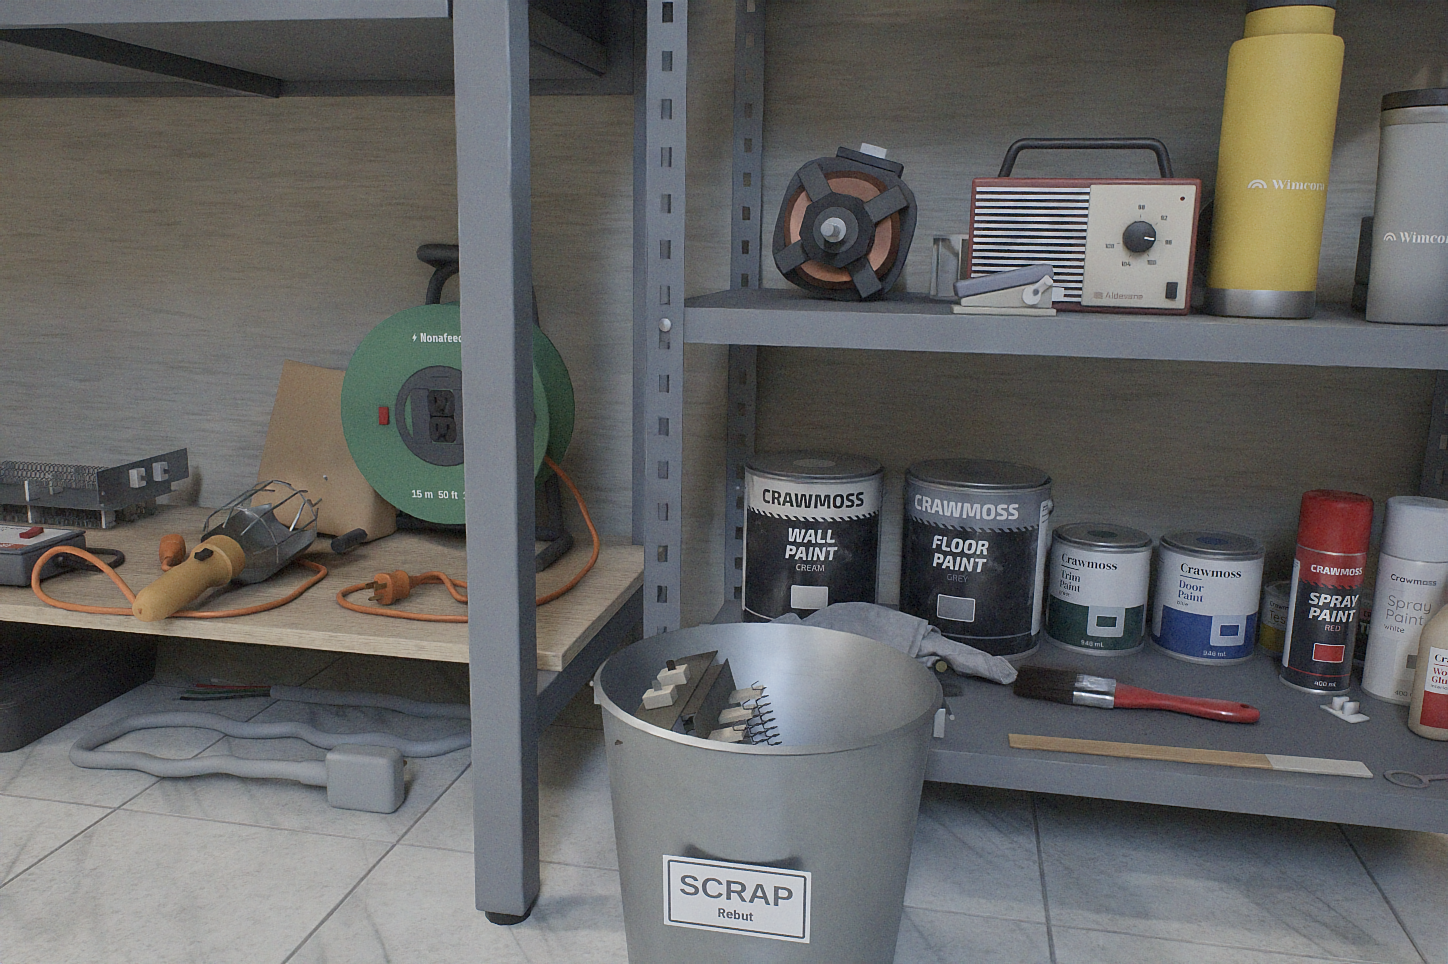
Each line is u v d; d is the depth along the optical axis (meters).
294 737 1.384
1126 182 1.012
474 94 0.878
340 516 1.419
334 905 1.042
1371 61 1.265
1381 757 1.050
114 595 1.220
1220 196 1.018
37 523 1.500
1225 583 1.254
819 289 1.184
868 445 1.451
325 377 1.398
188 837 1.153
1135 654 1.302
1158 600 1.311
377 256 1.529
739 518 1.447
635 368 1.412
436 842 1.152
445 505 1.359
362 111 1.495
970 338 0.975
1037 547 1.266
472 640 0.966
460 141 0.887
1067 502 1.417
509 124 0.878
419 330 1.323
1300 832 1.203
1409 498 1.175
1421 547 1.140
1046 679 1.175
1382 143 0.960
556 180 1.464
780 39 1.379
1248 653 1.283
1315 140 0.971
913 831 0.865
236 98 1.525
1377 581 1.183
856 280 1.140
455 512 1.358
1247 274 1.000
